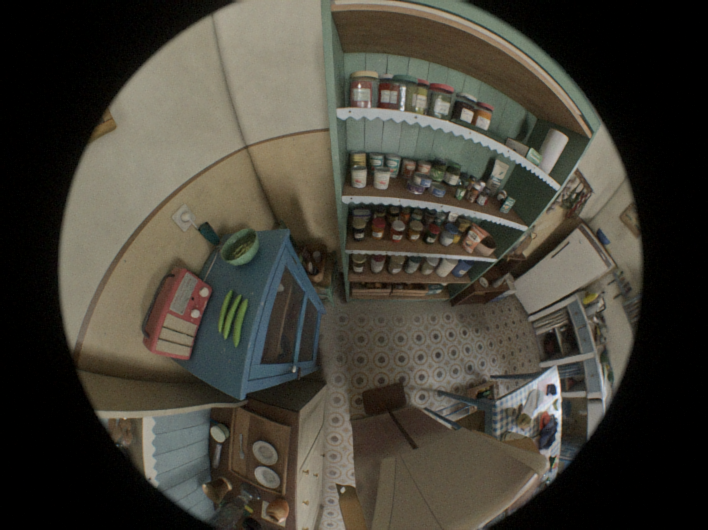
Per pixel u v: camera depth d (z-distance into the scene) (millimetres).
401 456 300
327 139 608
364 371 1156
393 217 893
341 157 473
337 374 1143
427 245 842
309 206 1001
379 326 1393
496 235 774
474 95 269
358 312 1481
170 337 203
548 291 877
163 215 252
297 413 387
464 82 235
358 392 1047
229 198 575
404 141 574
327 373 1148
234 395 229
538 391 299
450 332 1301
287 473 220
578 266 469
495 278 1079
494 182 558
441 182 670
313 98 415
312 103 437
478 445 194
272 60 213
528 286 1161
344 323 1420
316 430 600
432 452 268
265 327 424
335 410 952
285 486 174
